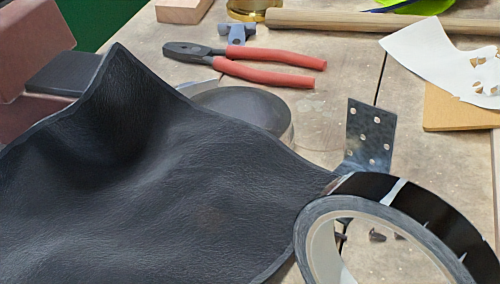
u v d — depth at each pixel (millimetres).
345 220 406
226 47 627
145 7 721
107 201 427
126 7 1839
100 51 631
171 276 355
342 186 285
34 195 420
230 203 403
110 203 426
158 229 401
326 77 568
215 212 399
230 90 517
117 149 445
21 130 455
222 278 353
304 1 717
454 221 258
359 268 374
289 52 585
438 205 262
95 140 434
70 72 441
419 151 469
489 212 410
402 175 446
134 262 369
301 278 369
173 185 423
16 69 428
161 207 413
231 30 631
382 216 266
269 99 503
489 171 446
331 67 583
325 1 715
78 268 362
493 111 483
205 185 418
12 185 421
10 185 420
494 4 689
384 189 270
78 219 414
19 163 427
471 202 419
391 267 373
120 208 420
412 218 254
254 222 394
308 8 700
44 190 424
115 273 358
